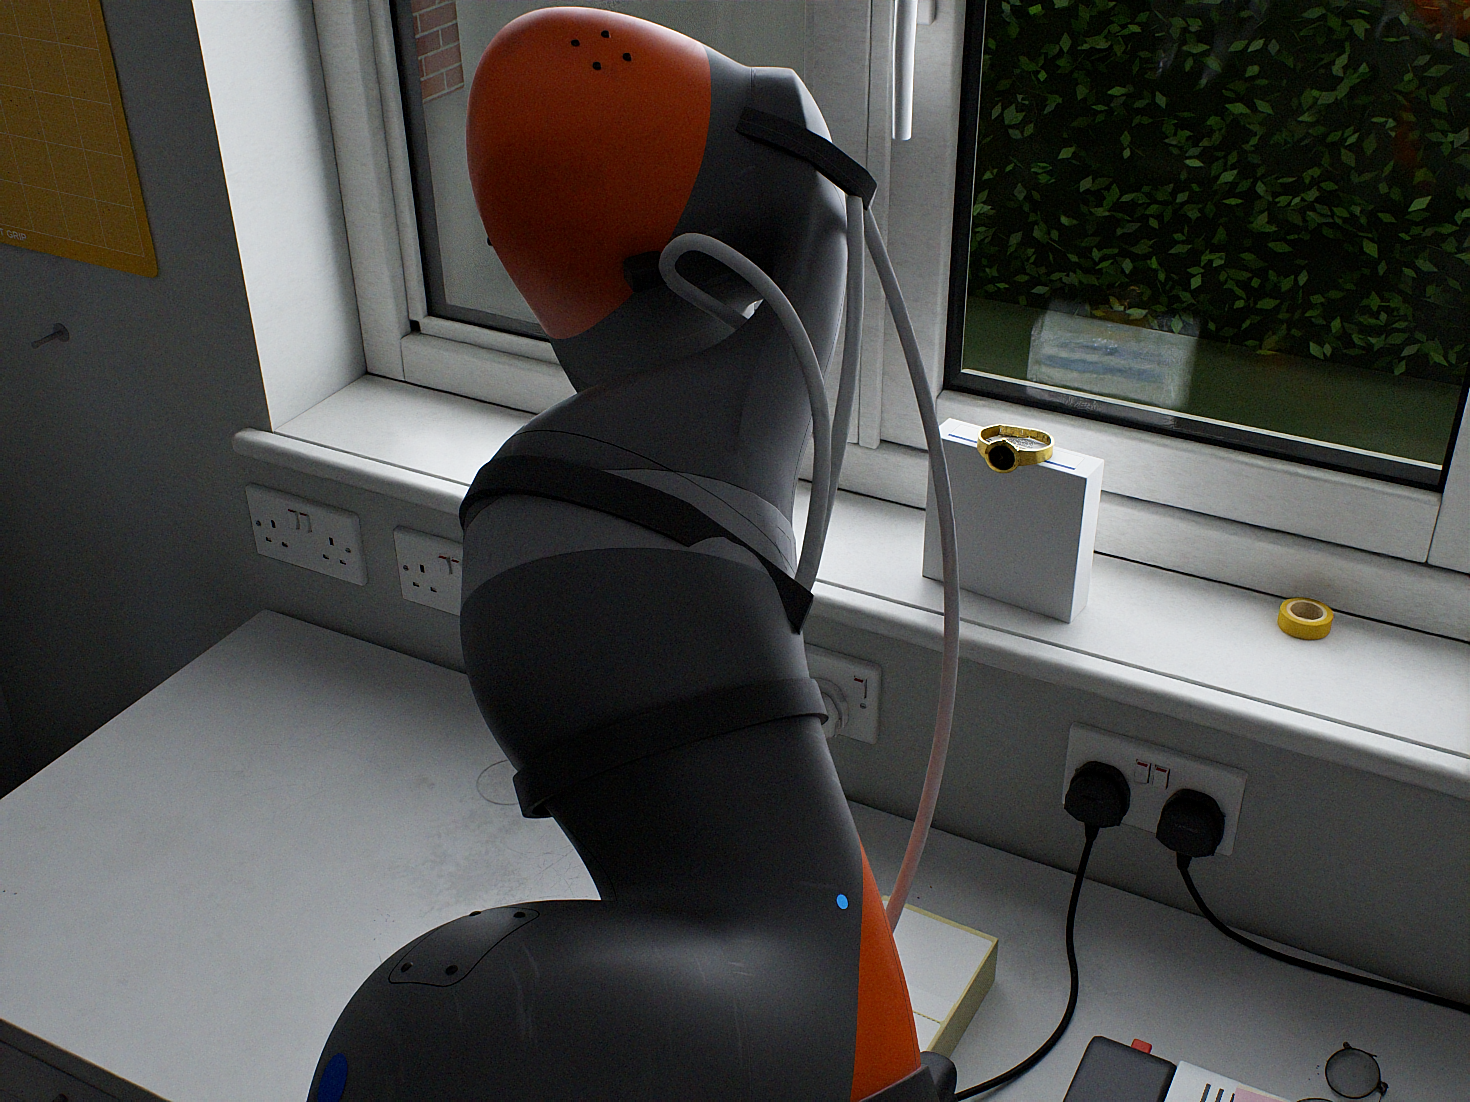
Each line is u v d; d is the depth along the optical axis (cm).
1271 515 139.4
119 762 160.4
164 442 179.0
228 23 151.5
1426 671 132.0
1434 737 124.9
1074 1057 128.3
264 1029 131.7
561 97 67.9
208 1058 129.3
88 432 184.5
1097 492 134.2
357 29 159.3
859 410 152.8
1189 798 134.4
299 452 165.8
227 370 168.6
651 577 60.1
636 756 59.1
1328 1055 128.3
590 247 70.1
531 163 68.2
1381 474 135.1
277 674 172.3
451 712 166.4
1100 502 145.2
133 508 187.3
